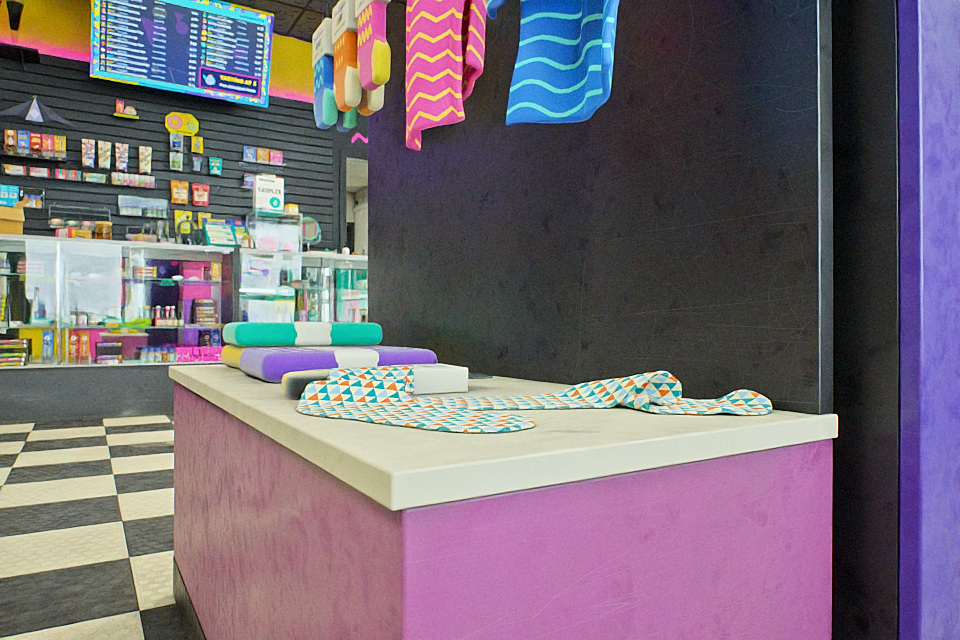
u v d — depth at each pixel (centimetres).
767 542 49.3
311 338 107.2
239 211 539.9
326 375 64.6
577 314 79.2
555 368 82.8
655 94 68.4
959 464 54.7
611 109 74.2
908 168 52.0
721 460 46.4
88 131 481.8
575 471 38.6
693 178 64.1
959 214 54.8
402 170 122.8
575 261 79.5
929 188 51.9
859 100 55.3
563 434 43.7
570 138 80.4
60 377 328.6
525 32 60.1
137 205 489.3
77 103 478.0
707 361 62.6
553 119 58.9
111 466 224.1
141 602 113.6
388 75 100.1
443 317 108.6
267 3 507.4
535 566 37.5
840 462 56.7
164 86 482.3
